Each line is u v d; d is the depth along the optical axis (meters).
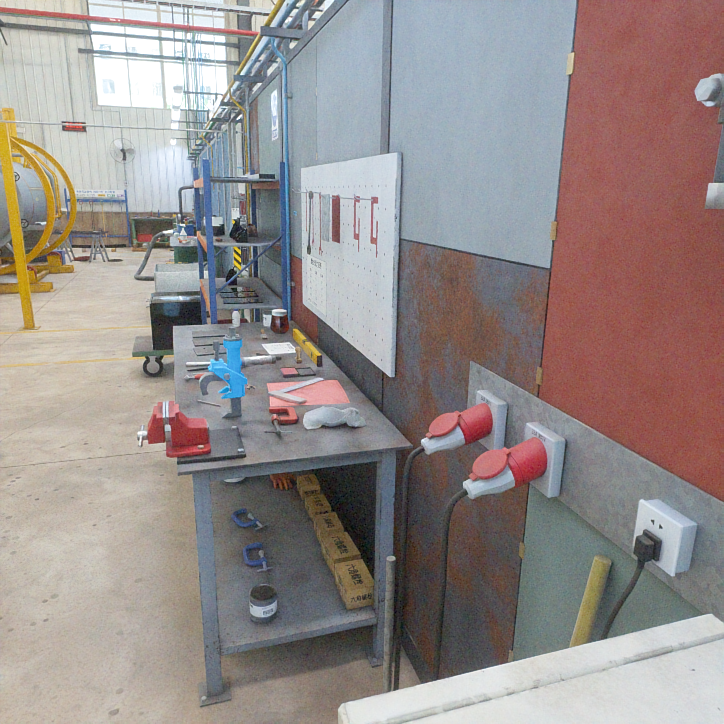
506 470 1.182
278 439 1.938
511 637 1.452
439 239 1.689
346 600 2.126
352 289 2.476
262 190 4.817
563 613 1.238
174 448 1.793
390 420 2.199
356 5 2.250
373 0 2.071
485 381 1.476
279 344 3.142
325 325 3.066
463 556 1.680
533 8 1.196
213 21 16.574
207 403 2.247
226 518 2.718
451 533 1.748
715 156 0.823
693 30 0.843
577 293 1.126
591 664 0.720
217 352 2.057
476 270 1.496
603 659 0.728
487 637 1.573
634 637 0.765
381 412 2.278
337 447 1.885
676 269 0.900
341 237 2.583
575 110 1.096
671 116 0.890
